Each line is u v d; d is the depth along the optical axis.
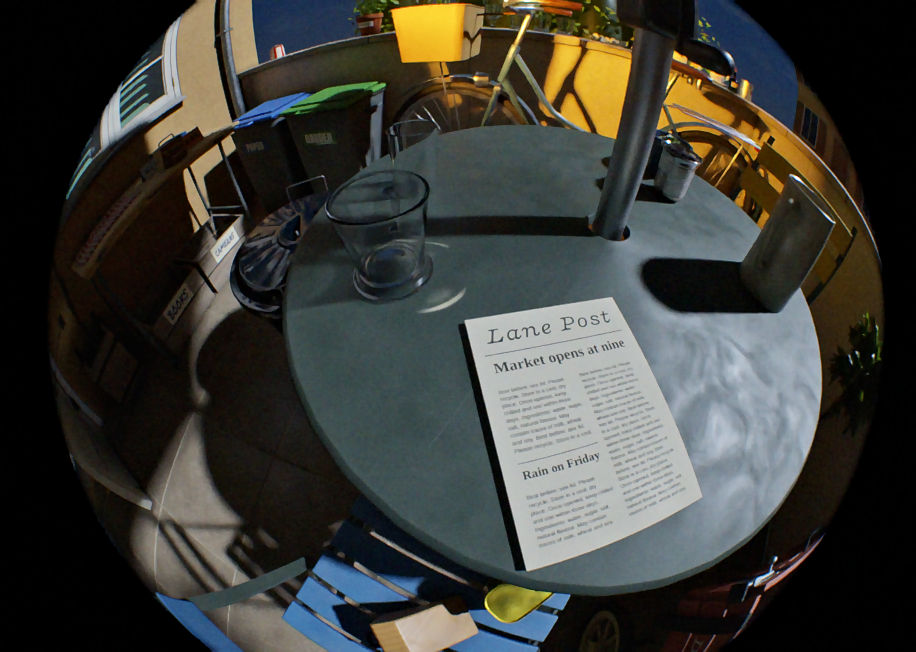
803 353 0.260
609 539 0.175
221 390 1.002
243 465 0.838
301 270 0.343
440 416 0.242
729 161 1.192
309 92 1.371
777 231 0.254
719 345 0.276
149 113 0.768
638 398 0.240
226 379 1.032
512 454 0.218
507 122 1.449
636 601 0.579
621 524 0.180
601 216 0.364
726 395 0.241
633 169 0.297
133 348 1.093
